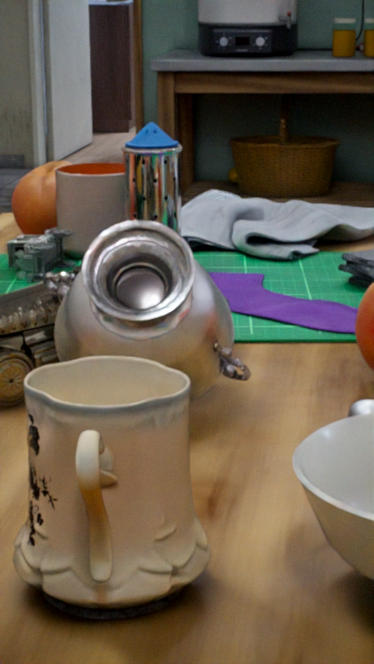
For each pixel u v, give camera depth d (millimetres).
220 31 4704
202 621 548
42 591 571
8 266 1163
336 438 610
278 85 4688
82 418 522
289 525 641
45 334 837
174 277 763
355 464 613
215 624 546
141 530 536
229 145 5328
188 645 529
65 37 7483
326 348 936
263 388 849
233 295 1066
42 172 1284
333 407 811
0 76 7097
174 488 545
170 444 539
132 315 740
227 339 812
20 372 809
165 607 561
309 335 958
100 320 771
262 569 595
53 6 7216
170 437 539
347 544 534
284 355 920
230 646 528
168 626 545
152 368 580
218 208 1323
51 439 533
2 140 7190
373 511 608
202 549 564
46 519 541
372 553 523
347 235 1283
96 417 522
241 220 1305
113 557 535
